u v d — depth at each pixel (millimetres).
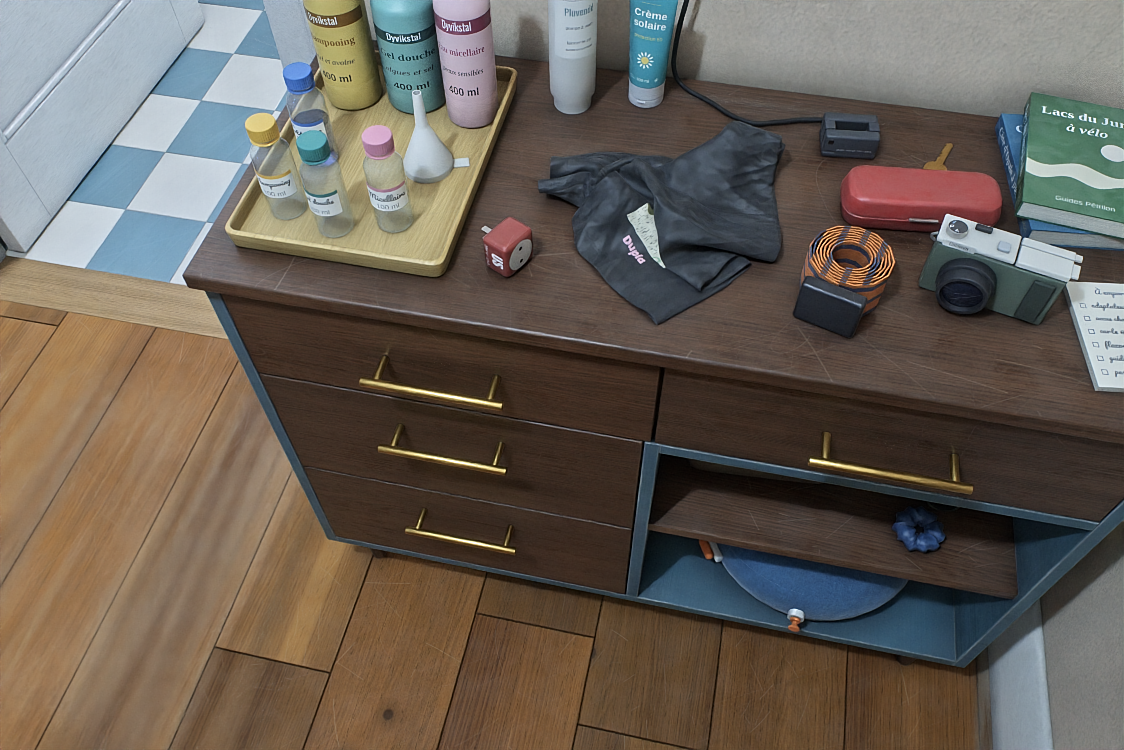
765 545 1204
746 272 946
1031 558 1139
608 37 1135
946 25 1030
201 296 1968
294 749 1427
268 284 946
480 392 1033
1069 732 1214
